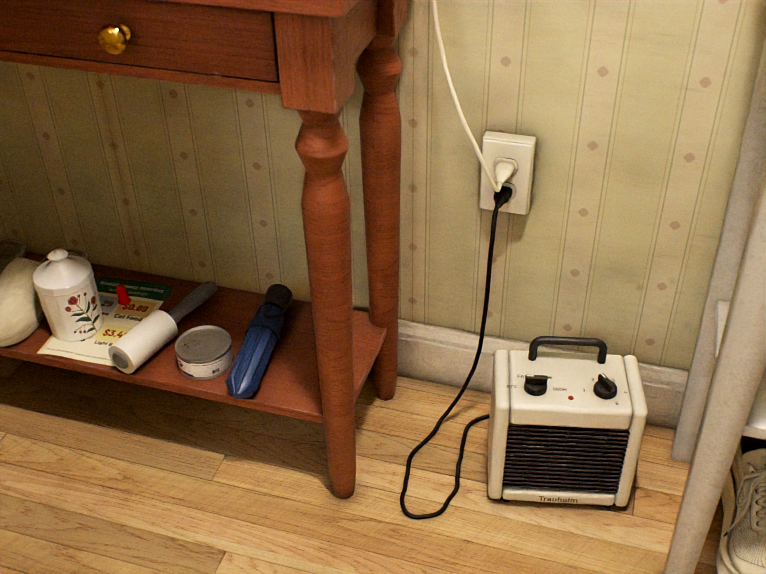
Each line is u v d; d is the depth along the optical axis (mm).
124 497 1414
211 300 1532
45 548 1340
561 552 1320
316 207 1071
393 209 1333
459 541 1338
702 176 1247
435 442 1496
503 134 1291
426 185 1388
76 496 1418
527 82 1242
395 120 1249
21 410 1571
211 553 1328
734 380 1016
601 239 1353
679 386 1457
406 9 1187
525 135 1290
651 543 1330
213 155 1474
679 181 1262
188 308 1467
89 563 1318
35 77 1487
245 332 1464
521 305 1469
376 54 1189
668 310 1392
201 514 1386
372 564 1309
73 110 1504
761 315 955
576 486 1347
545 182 1324
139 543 1345
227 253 1591
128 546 1341
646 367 1460
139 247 1646
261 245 1557
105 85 1455
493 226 1271
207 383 1370
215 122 1434
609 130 1248
